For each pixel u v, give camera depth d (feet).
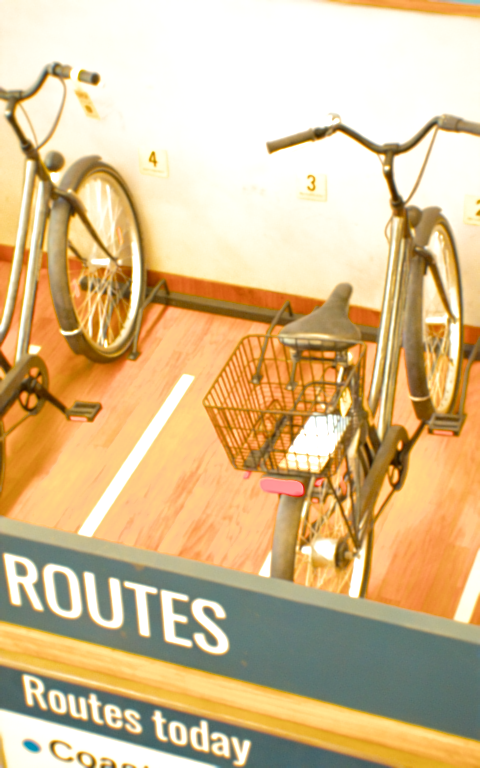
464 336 17.265
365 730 5.545
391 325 14.221
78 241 18.430
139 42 16.611
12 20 17.008
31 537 5.629
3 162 18.148
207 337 17.572
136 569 5.524
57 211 15.940
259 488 15.502
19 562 5.719
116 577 5.584
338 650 5.401
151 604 5.601
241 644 5.557
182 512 15.262
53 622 5.847
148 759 6.005
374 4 15.383
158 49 16.579
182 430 16.270
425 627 5.212
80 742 6.092
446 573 14.472
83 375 17.089
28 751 6.242
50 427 16.388
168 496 15.456
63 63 17.092
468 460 15.730
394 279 14.262
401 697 5.425
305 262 17.476
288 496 12.273
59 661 5.922
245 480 15.605
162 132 17.152
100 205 18.015
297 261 17.506
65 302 15.939
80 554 5.580
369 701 5.493
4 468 15.164
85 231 18.308
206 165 17.197
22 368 15.147
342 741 5.575
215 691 5.709
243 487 15.522
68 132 17.589
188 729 5.819
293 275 17.634
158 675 5.769
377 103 16.046
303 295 17.745
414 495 15.340
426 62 15.604
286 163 16.827
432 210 15.437
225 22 16.124
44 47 17.061
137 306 17.663
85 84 17.147
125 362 17.251
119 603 5.655
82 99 14.728
